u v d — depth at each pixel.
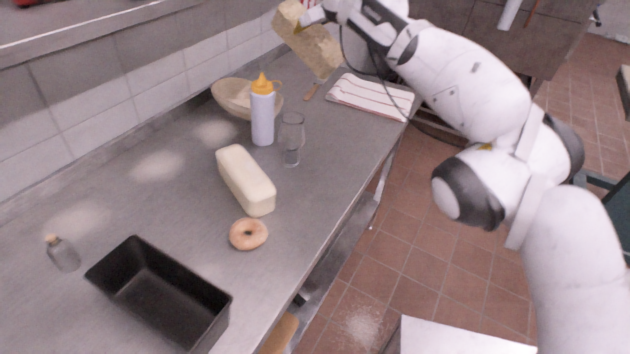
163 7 0.637
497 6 1.995
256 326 0.652
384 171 1.656
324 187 0.942
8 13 0.529
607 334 0.424
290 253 0.778
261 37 1.365
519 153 0.458
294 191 0.922
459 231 2.013
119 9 0.577
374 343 1.504
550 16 1.899
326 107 1.245
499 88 0.443
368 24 0.559
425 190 2.244
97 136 0.903
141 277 0.705
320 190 0.932
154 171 0.926
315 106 1.244
